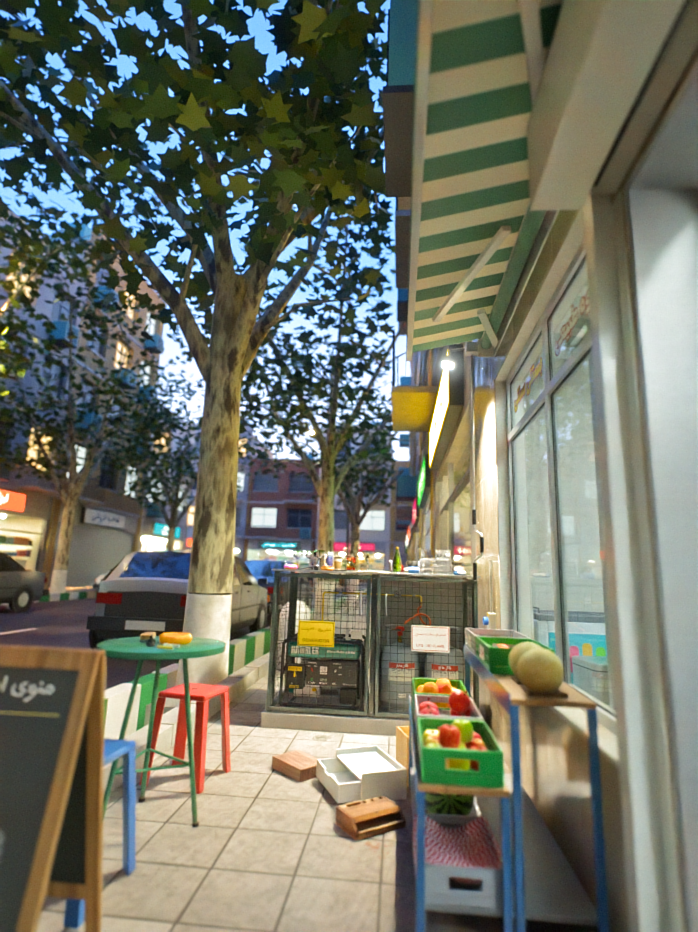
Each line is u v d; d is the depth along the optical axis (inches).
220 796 98.66
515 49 62.90
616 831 60.00
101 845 58.47
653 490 53.22
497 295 119.03
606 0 41.44
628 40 44.43
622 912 58.11
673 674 49.39
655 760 50.97
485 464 156.21
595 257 59.94
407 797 101.17
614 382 59.11
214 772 110.14
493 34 60.60
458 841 71.20
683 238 58.45
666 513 52.48
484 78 65.94
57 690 56.09
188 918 64.14
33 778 52.81
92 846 58.05
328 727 140.96
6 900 48.81
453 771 63.42
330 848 81.41
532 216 90.42
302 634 146.54
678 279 57.50
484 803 88.75
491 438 146.54
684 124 51.43
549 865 70.18
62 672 56.81
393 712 146.25
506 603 131.05
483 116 71.57
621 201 61.12
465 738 70.67
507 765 119.03
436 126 71.77
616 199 62.43
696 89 47.76
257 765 114.97
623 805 50.18
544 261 94.27
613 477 56.93
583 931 64.20
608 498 54.91
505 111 71.43
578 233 81.50
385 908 67.31
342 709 146.08
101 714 58.09
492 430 145.15
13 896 48.90
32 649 57.84
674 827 47.56
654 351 56.05
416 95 64.35
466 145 76.01
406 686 146.54
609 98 49.82
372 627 146.50
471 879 62.36
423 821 61.88
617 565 55.01
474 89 67.22
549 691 66.20
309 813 92.97
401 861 78.47
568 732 77.22
